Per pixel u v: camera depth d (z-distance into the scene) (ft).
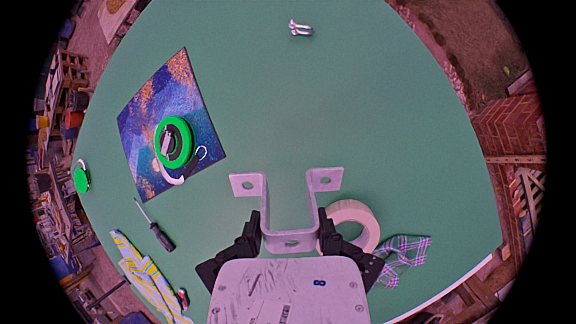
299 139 1.180
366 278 0.371
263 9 1.102
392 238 1.101
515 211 2.567
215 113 1.264
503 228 3.018
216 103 1.254
